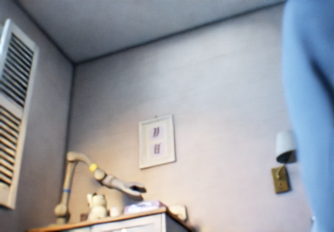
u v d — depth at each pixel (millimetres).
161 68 3247
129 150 2933
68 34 3320
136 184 2416
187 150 2773
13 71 2577
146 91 3173
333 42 367
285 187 2386
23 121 2431
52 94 3166
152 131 2946
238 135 2703
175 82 3123
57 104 3196
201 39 3267
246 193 2471
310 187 346
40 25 3220
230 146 2680
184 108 2967
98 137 3091
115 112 3166
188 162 2721
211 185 2578
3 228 2284
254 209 2400
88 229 2184
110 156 2960
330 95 352
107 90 3318
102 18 3207
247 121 2736
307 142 362
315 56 378
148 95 3145
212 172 2624
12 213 2391
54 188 2863
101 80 3401
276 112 2697
